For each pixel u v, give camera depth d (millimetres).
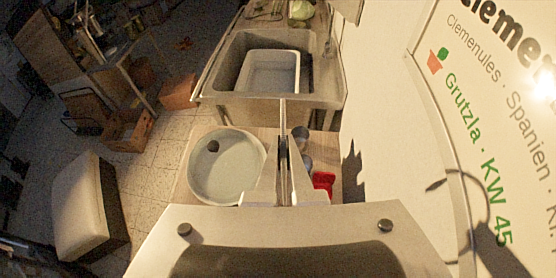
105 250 1058
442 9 168
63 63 1025
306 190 94
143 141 1660
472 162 147
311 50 1152
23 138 1816
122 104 1779
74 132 1709
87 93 1417
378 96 432
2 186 887
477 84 137
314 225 67
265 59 1176
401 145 322
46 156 1622
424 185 244
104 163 1375
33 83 1844
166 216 69
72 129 1848
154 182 1519
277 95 779
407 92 302
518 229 78
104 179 1278
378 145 427
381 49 401
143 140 1660
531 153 76
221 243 59
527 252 62
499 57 102
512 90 94
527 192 77
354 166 600
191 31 2799
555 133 53
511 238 83
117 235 1094
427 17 199
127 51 1248
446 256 169
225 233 64
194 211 73
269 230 66
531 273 51
